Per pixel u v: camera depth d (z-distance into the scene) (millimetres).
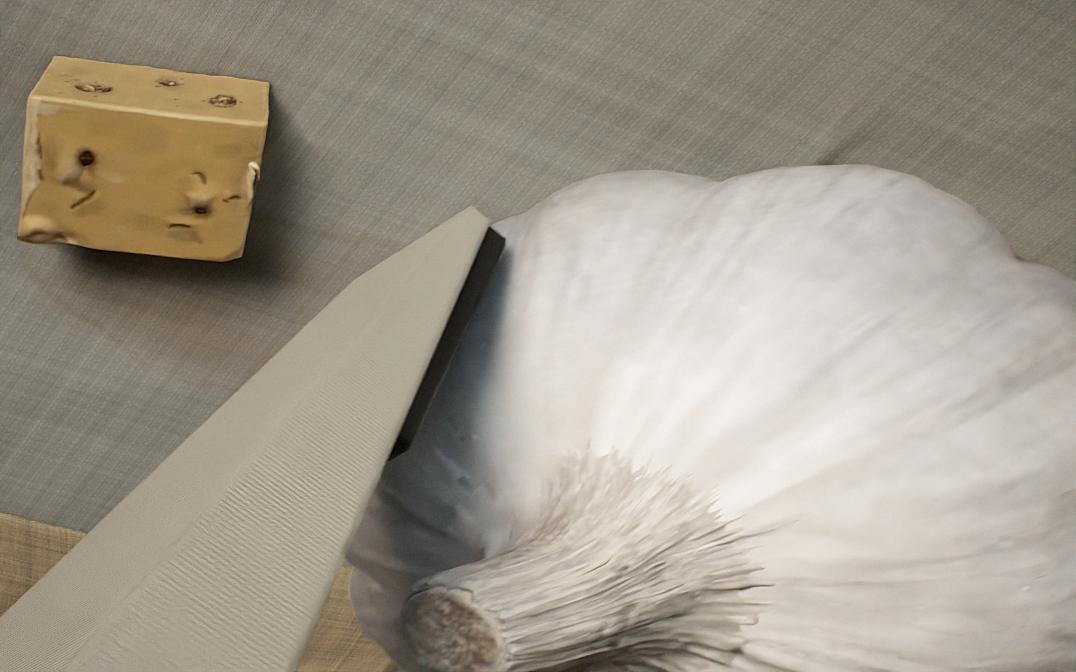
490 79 326
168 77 318
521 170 342
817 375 106
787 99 332
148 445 393
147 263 355
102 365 375
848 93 332
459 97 328
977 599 107
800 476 104
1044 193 351
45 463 396
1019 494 106
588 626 99
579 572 101
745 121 335
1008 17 321
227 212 322
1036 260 364
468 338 115
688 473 105
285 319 367
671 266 111
